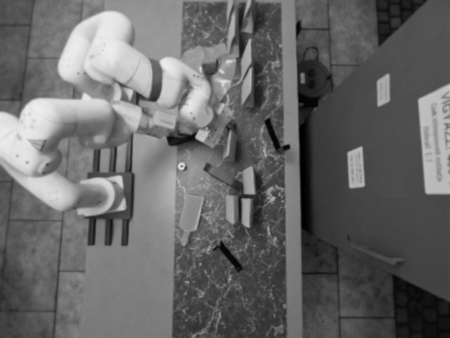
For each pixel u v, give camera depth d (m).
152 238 0.887
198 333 0.852
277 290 0.871
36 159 0.437
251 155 0.922
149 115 0.671
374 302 1.554
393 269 0.558
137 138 0.925
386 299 1.557
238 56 0.961
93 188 0.721
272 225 0.896
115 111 0.610
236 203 0.800
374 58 0.640
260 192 0.908
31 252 1.556
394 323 1.542
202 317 0.858
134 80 0.500
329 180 0.923
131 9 0.982
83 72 0.659
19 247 1.558
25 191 1.598
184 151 0.920
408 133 0.516
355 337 1.530
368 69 0.668
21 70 1.687
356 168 0.727
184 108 0.613
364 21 1.764
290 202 0.908
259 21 0.982
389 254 0.573
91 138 0.545
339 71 1.719
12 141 0.432
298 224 0.900
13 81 1.678
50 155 0.457
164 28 0.975
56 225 1.576
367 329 1.536
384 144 0.597
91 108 0.506
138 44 0.966
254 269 0.878
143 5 0.985
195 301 0.863
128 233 0.887
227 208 0.855
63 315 1.518
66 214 1.585
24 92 1.670
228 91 0.948
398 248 0.543
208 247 0.884
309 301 1.550
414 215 0.497
